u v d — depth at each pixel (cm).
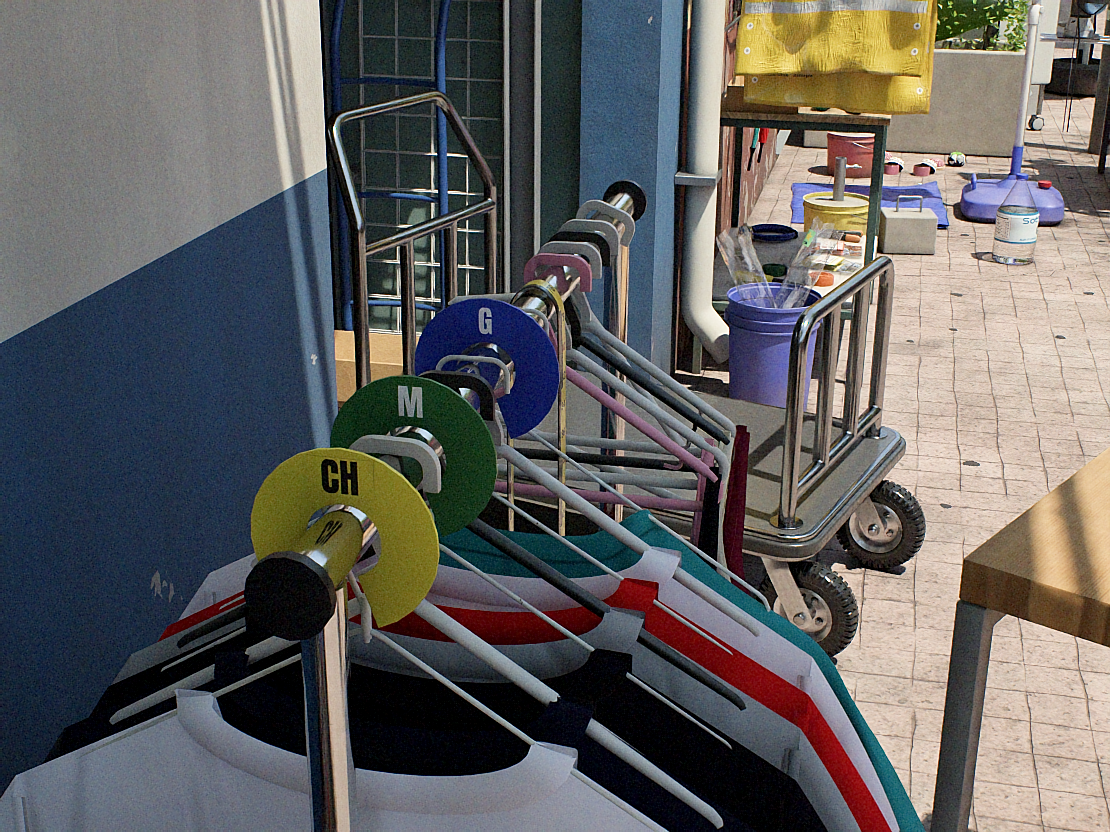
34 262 108.9
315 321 163.6
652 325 400.6
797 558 279.5
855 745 91.4
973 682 114.9
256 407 150.1
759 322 402.4
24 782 78.0
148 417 128.1
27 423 109.9
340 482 64.5
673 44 393.5
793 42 403.4
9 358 106.9
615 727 79.4
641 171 385.8
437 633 89.0
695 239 423.3
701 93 409.0
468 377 79.0
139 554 128.7
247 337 146.5
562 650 82.7
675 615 86.1
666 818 72.9
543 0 388.4
